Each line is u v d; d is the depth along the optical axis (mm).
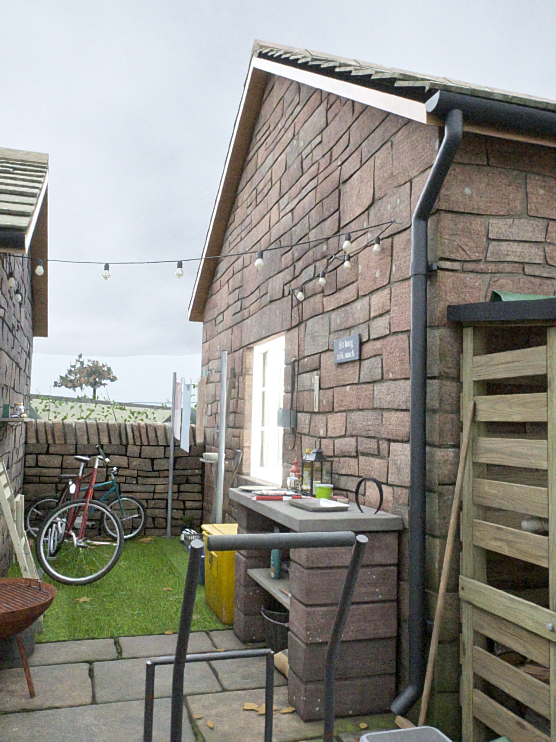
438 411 2746
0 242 3563
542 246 2960
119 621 4072
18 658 3430
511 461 2410
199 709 2872
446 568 2546
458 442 2757
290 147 4839
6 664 3343
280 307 4887
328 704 1418
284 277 4836
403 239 3095
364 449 3386
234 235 6456
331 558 2842
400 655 2941
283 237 4908
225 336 6626
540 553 2240
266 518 3827
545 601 2785
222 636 3866
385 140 3339
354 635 2848
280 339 5114
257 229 5634
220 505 4808
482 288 2853
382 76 3044
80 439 6974
